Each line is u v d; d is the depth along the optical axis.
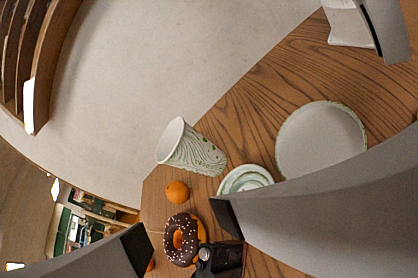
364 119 0.106
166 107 0.390
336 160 0.053
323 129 0.064
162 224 0.316
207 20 0.261
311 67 0.197
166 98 0.373
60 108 0.294
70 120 0.331
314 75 0.187
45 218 2.330
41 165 0.400
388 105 0.078
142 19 0.229
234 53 0.324
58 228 2.955
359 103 0.116
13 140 0.256
